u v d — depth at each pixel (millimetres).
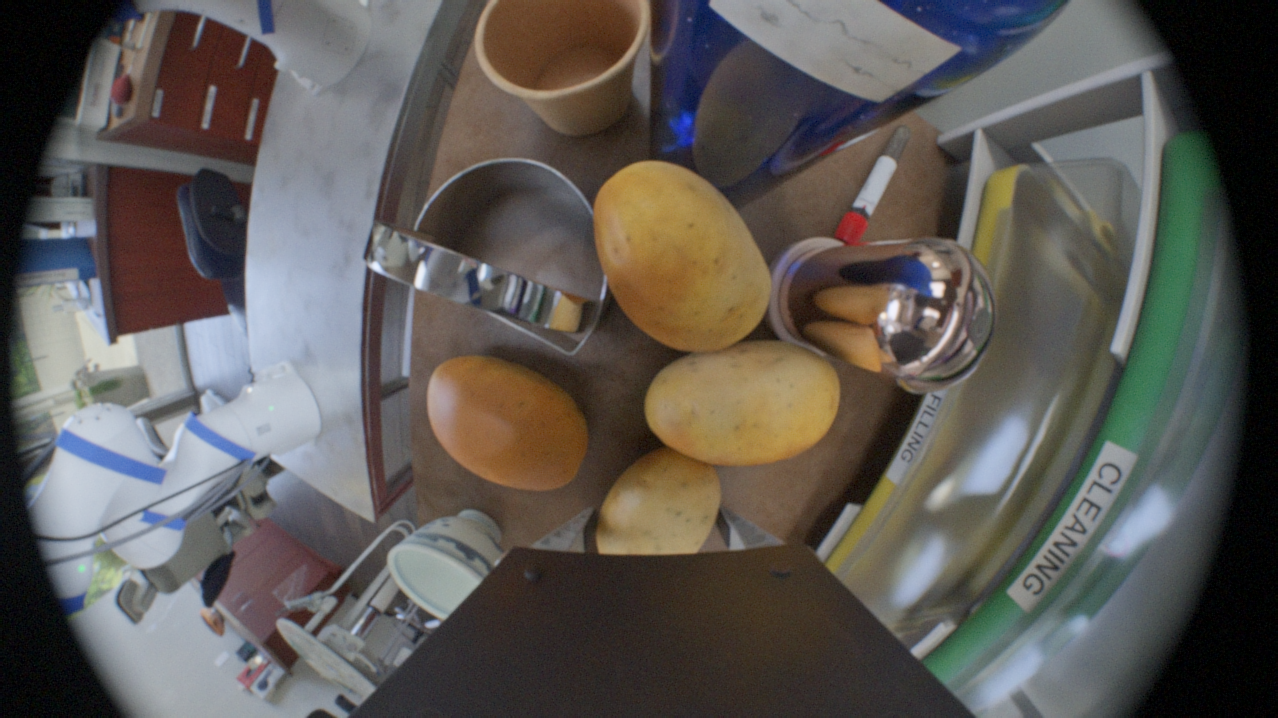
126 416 124
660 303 87
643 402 185
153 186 341
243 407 307
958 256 63
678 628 56
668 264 78
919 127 129
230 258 425
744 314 101
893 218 147
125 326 349
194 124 248
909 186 140
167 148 306
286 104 288
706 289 84
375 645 1499
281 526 1663
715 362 133
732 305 94
